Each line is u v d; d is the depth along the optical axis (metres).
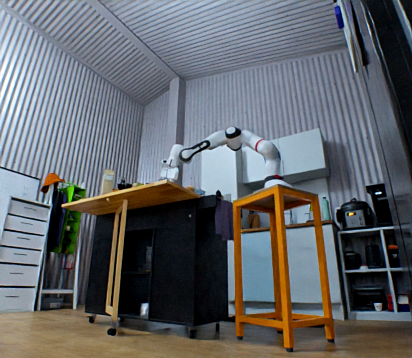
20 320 2.103
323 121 3.505
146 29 4.070
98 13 3.835
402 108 0.500
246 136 2.073
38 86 3.747
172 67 4.873
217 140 2.147
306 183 3.377
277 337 1.678
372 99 0.906
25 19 3.686
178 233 1.906
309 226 2.756
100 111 4.648
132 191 1.796
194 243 1.800
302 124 3.669
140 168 5.178
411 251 0.658
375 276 2.720
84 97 4.395
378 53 0.554
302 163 3.159
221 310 1.918
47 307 2.978
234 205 1.917
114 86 5.004
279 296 1.879
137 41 4.299
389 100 0.521
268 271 2.823
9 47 3.487
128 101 5.265
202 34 3.950
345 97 3.441
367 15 0.592
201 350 1.357
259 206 2.031
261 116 4.049
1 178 3.139
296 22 3.396
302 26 3.436
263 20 3.485
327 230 2.633
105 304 2.071
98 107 4.610
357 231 2.587
